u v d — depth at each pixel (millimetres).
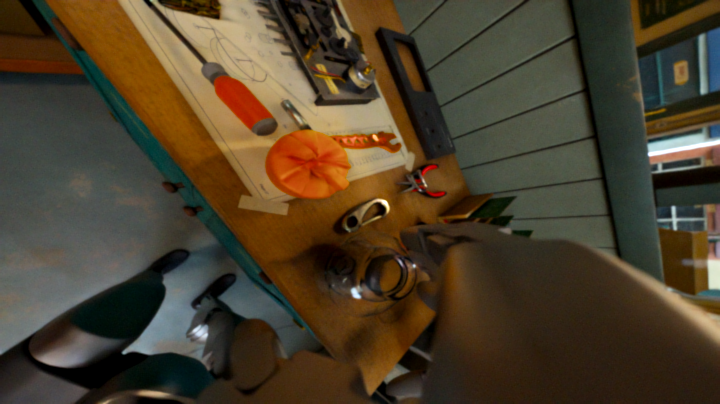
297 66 259
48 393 206
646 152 313
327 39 259
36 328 621
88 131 718
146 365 242
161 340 777
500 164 455
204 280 869
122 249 740
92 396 206
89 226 700
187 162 185
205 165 193
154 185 805
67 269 665
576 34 300
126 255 744
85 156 709
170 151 182
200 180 190
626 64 282
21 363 206
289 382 51
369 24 347
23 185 631
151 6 176
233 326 441
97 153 726
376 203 318
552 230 461
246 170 213
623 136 318
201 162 191
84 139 711
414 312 346
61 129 684
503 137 424
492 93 396
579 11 283
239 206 206
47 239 648
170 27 180
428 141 394
